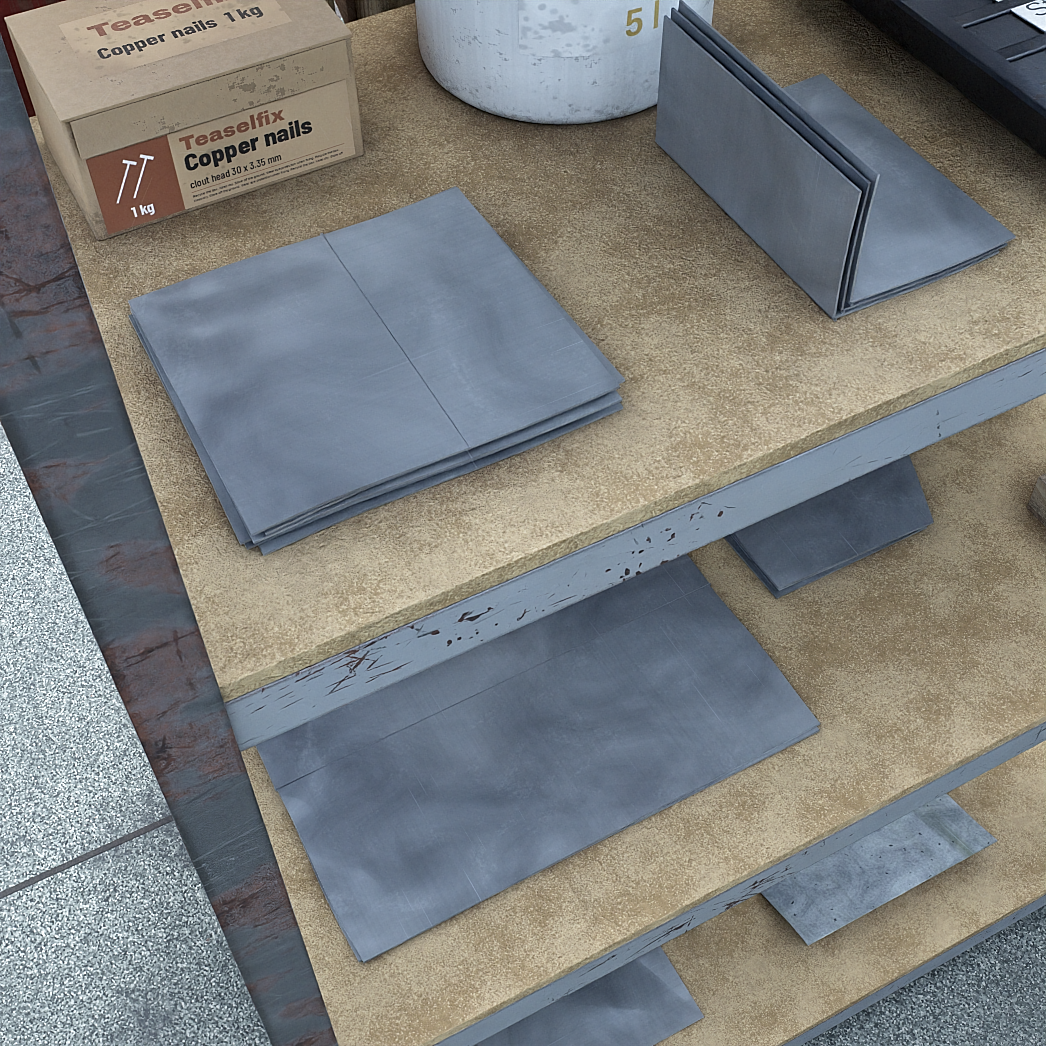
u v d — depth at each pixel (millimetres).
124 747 1745
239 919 687
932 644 1118
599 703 1084
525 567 603
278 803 1041
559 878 999
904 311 688
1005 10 844
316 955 967
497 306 671
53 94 688
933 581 1158
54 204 374
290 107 732
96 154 695
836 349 672
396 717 1079
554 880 999
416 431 621
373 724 1076
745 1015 1398
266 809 1038
